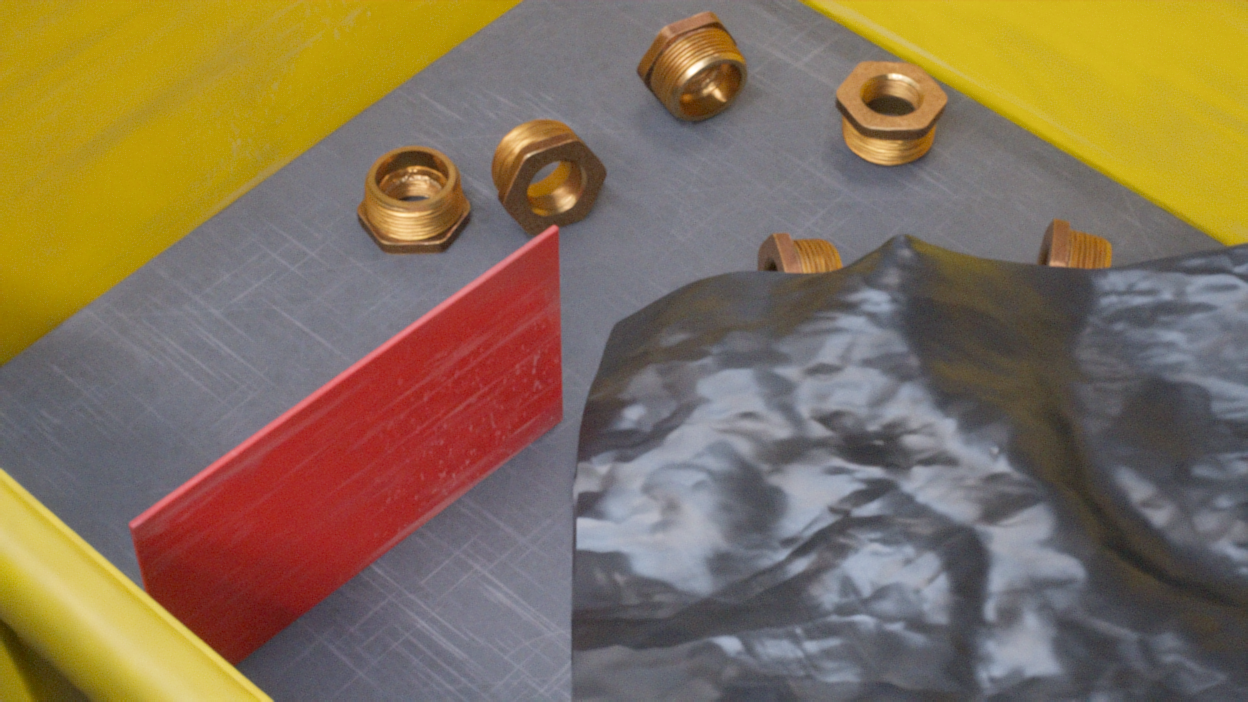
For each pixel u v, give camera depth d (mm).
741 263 1042
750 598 916
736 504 930
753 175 1079
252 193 1071
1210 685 888
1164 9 1052
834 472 932
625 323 998
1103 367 965
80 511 950
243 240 1051
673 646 904
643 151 1089
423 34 1175
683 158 1086
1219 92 1055
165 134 1067
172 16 1034
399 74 1176
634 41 1140
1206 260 970
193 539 836
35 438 975
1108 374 963
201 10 1046
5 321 1045
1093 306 979
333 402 855
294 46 1106
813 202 1067
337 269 1039
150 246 1096
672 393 946
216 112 1086
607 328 1017
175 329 1016
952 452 916
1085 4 1083
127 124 1045
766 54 1134
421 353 879
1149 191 1118
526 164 1024
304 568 900
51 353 1007
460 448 936
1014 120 1156
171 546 829
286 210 1064
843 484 930
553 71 1125
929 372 928
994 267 970
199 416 984
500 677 899
